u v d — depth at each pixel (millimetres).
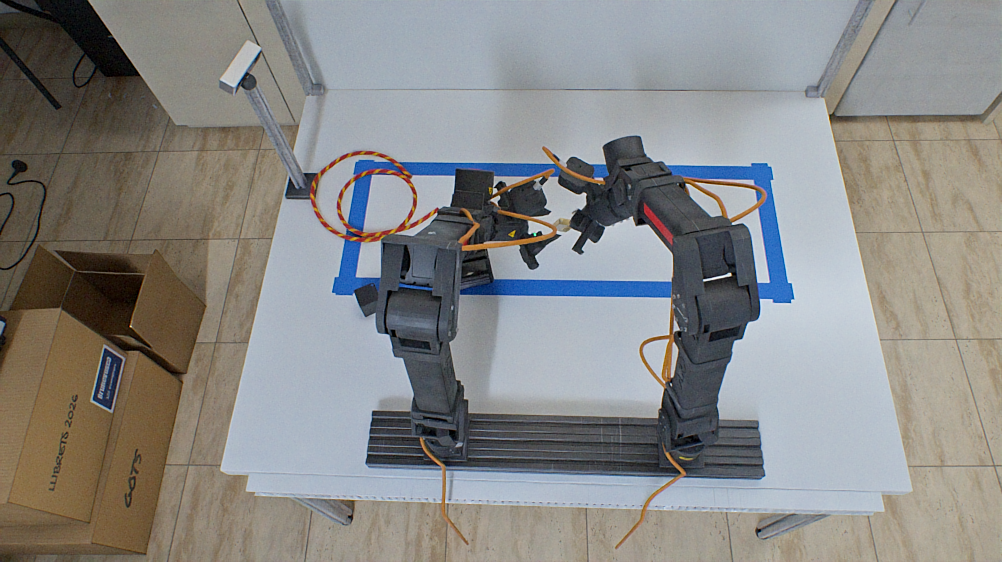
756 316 783
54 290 1844
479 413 1127
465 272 1234
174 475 1843
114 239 2206
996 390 1866
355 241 1320
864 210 2150
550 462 1090
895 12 1889
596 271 1274
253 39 1985
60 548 1612
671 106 1452
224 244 2181
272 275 1297
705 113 1440
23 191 2312
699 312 774
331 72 1465
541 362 1195
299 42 1391
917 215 2134
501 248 1305
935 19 1907
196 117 2291
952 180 2191
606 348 1203
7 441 1358
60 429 1469
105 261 1856
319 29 1359
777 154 1383
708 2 1265
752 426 1099
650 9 1285
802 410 1138
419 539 1744
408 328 778
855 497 1073
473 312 1245
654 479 1095
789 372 1170
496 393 1172
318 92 1494
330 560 1729
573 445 1096
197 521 1785
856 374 1163
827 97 2173
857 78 2119
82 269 1910
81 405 1543
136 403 1727
